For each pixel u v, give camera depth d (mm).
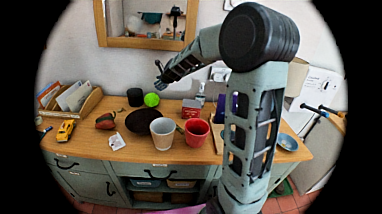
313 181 1038
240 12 200
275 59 205
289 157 594
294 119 1095
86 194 812
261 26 175
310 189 1043
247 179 254
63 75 790
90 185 727
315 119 1110
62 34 653
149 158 532
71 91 699
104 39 674
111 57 754
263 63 201
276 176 725
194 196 1022
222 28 241
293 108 903
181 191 826
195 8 622
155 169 612
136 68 800
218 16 667
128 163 581
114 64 778
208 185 727
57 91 708
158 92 897
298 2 618
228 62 242
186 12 634
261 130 249
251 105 222
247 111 248
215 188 752
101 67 783
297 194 1168
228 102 270
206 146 612
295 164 670
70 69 773
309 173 1105
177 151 574
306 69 608
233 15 213
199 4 633
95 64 770
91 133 595
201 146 609
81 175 647
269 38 173
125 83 850
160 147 551
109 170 615
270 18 168
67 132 538
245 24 194
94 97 757
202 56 349
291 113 1055
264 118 243
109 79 828
